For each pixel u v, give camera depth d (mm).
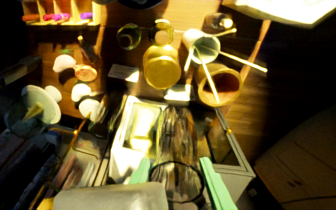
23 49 558
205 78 309
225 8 299
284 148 1098
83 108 591
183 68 407
